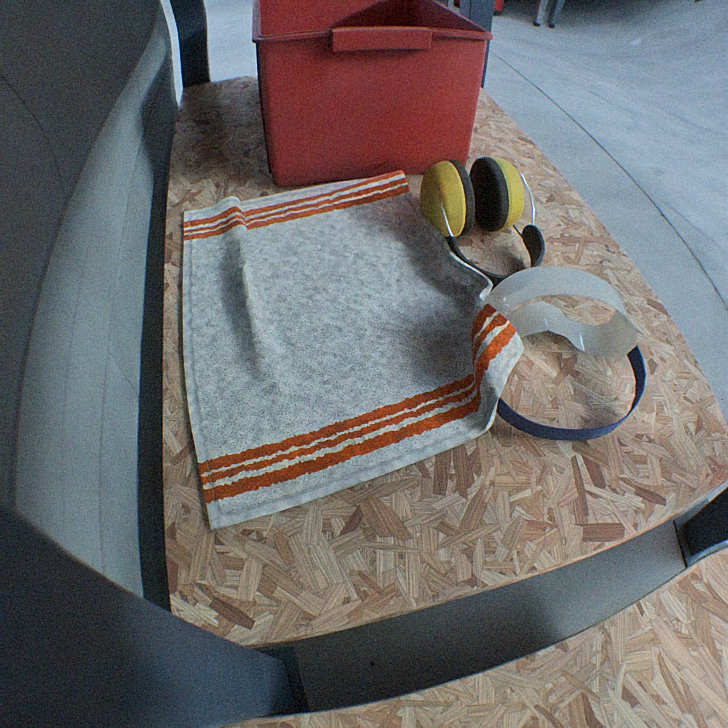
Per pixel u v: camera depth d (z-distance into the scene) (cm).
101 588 12.2
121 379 43.7
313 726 29.7
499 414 44.5
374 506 40.0
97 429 35.8
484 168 56.8
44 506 23.8
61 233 32.6
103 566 30.9
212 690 19.4
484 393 43.3
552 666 32.4
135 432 45.0
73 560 11.0
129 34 52.8
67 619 9.2
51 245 31.0
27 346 25.7
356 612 35.2
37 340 27.2
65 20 36.1
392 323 51.3
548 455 43.2
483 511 40.0
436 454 42.9
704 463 42.6
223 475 40.7
